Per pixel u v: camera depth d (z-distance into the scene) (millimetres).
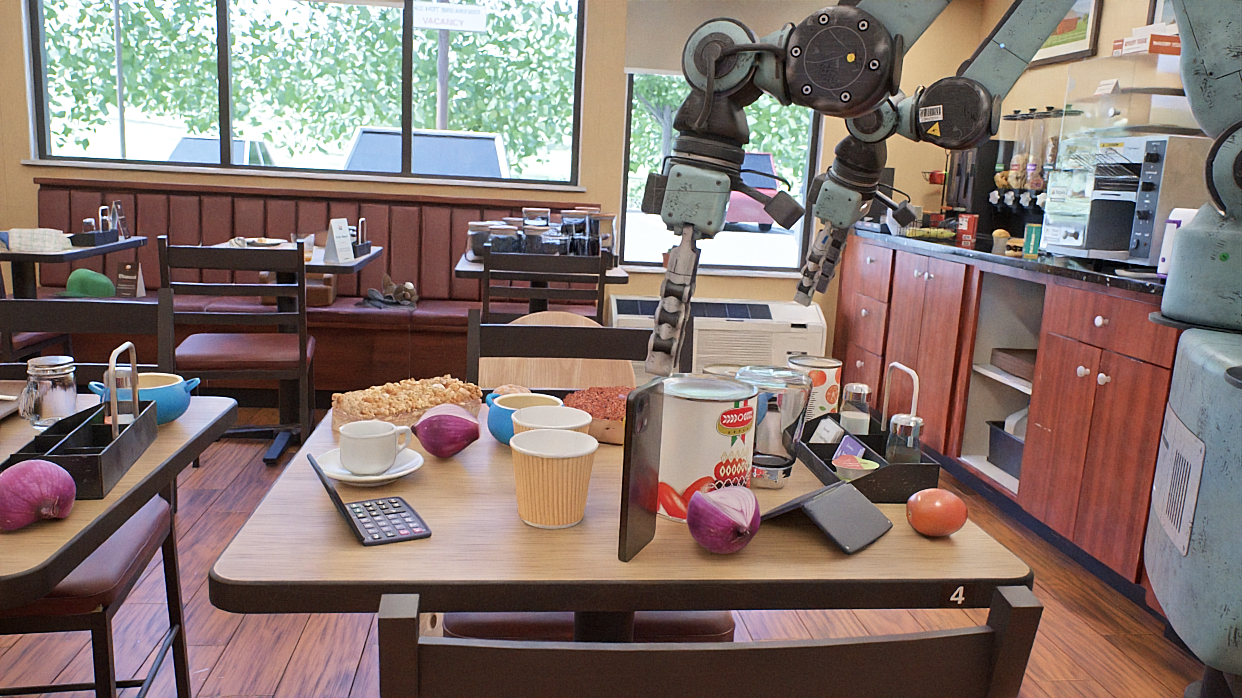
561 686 531
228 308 3807
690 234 770
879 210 4392
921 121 1074
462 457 1113
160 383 1225
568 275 3153
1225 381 735
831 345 4703
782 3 4333
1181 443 820
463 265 3249
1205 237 921
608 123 4357
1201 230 928
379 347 3940
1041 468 2802
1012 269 3032
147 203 4105
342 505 819
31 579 757
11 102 4035
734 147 770
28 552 790
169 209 4124
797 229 11988
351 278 4248
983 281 3290
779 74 736
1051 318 2773
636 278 4516
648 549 868
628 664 530
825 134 4490
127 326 1637
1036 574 2656
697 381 1002
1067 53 3721
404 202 4286
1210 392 762
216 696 1848
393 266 4266
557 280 3152
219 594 763
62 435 1027
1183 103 3093
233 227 4195
